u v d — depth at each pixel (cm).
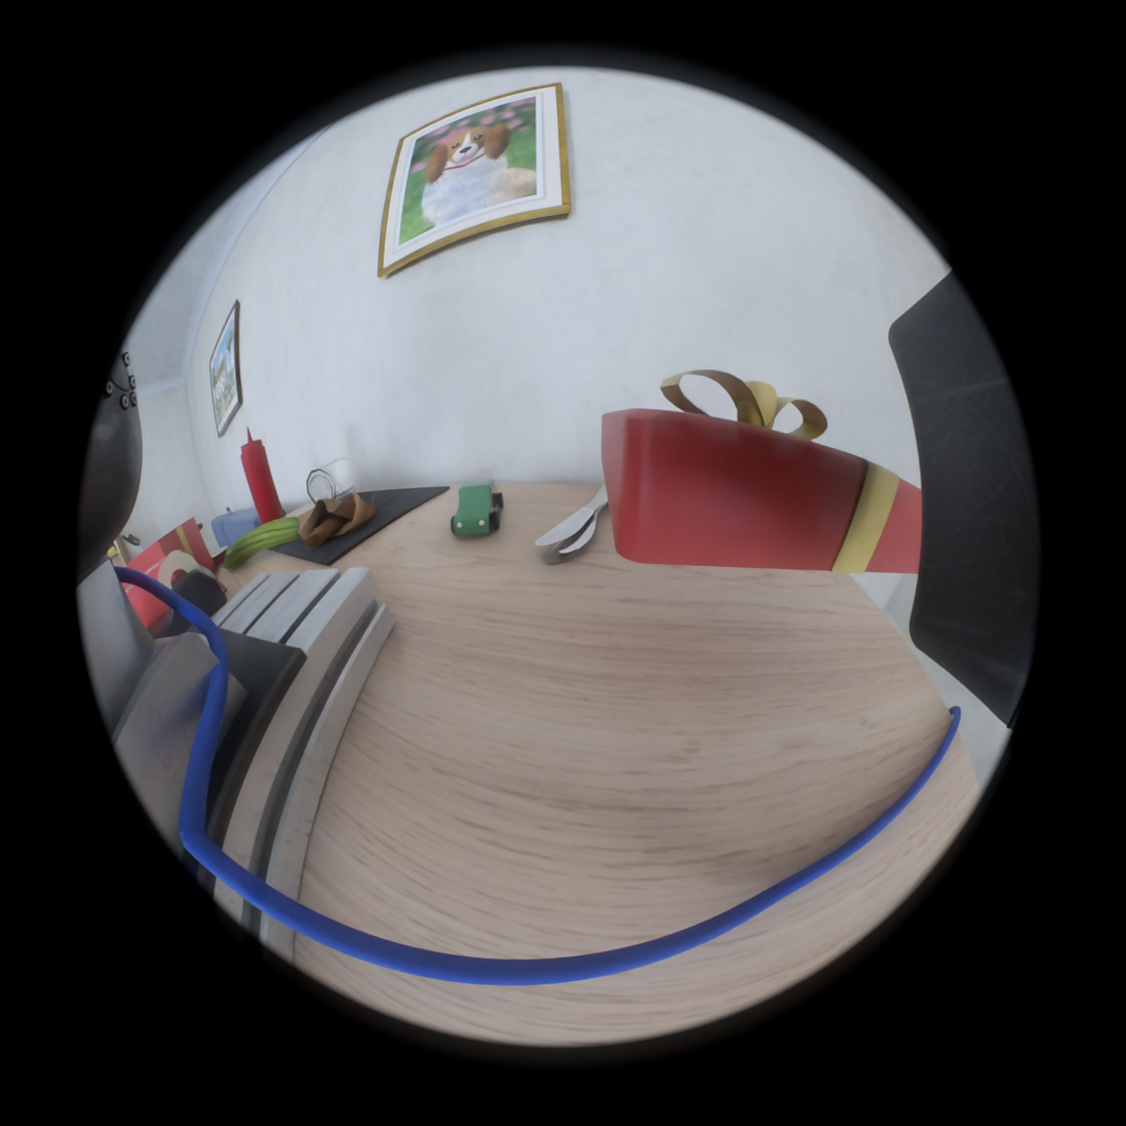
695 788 5.8
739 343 22.6
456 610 14.2
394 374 34.2
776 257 12.3
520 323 27.8
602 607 14.2
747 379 24.9
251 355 30.9
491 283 24.4
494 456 39.7
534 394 33.3
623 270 20.9
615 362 28.7
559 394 32.7
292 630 7.2
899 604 27.8
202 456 74.9
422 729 7.9
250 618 6.8
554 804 5.9
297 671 5.2
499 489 35.5
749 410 7.9
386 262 20.3
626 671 10.5
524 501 30.3
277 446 48.6
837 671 7.9
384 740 7.2
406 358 32.4
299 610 7.9
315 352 31.9
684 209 12.3
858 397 18.5
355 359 32.9
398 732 7.6
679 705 8.8
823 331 16.0
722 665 10.1
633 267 20.4
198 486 89.7
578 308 25.4
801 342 18.7
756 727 7.1
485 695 9.6
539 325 27.6
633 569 17.4
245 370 34.0
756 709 7.8
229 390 37.0
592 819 5.4
